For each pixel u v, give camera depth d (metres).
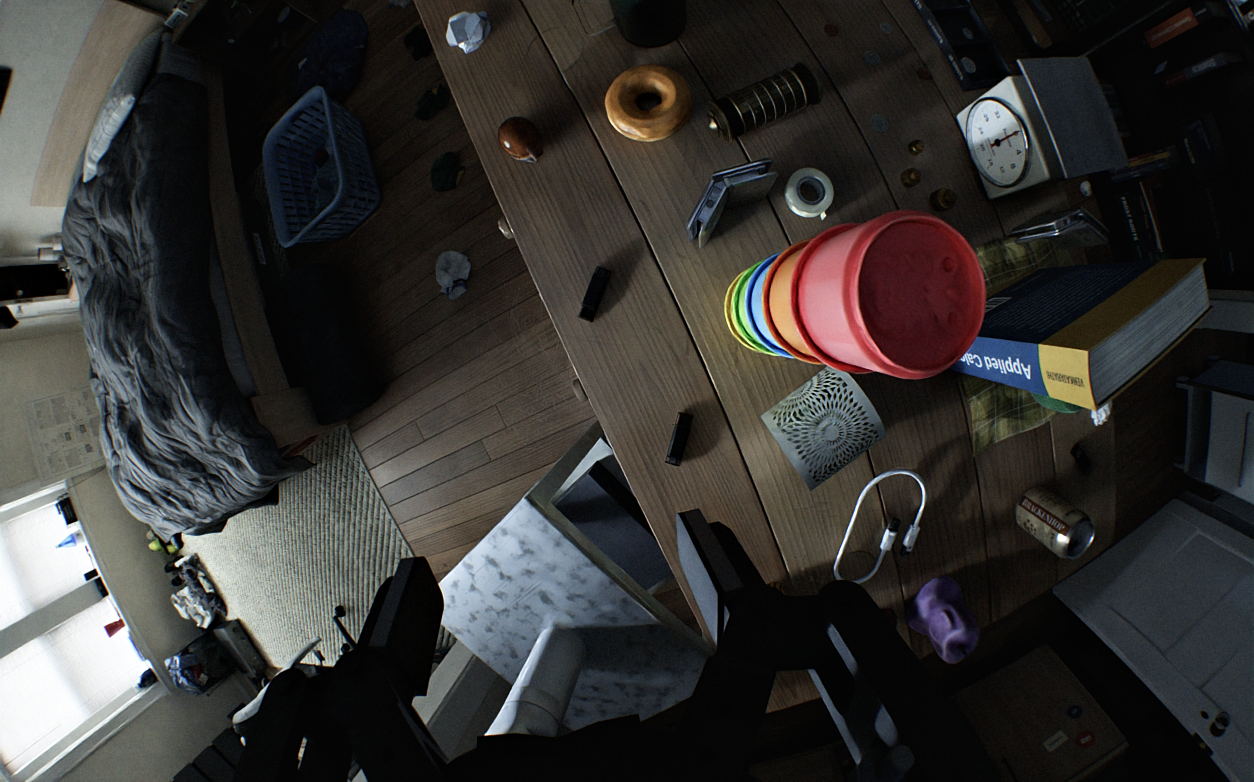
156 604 1.851
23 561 0.893
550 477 0.729
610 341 0.508
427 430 1.420
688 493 0.530
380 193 1.271
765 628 0.079
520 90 0.460
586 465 1.106
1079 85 0.216
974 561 0.484
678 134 0.447
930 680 0.057
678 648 0.642
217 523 1.462
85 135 0.766
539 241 0.497
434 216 1.265
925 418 0.463
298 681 0.066
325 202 1.152
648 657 0.656
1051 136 0.242
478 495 1.436
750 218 0.455
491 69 0.459
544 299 0.510
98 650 1.241
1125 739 0.526
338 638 1.813
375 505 1.534
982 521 0.472
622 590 0.634
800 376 0.481
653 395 0.513
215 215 1.043
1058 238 0.361
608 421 0.528
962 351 0.139
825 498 0.503
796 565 0.527
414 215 1.275
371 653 0.077
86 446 1.632
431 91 1.162
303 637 1.884
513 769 0.055
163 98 0.771
